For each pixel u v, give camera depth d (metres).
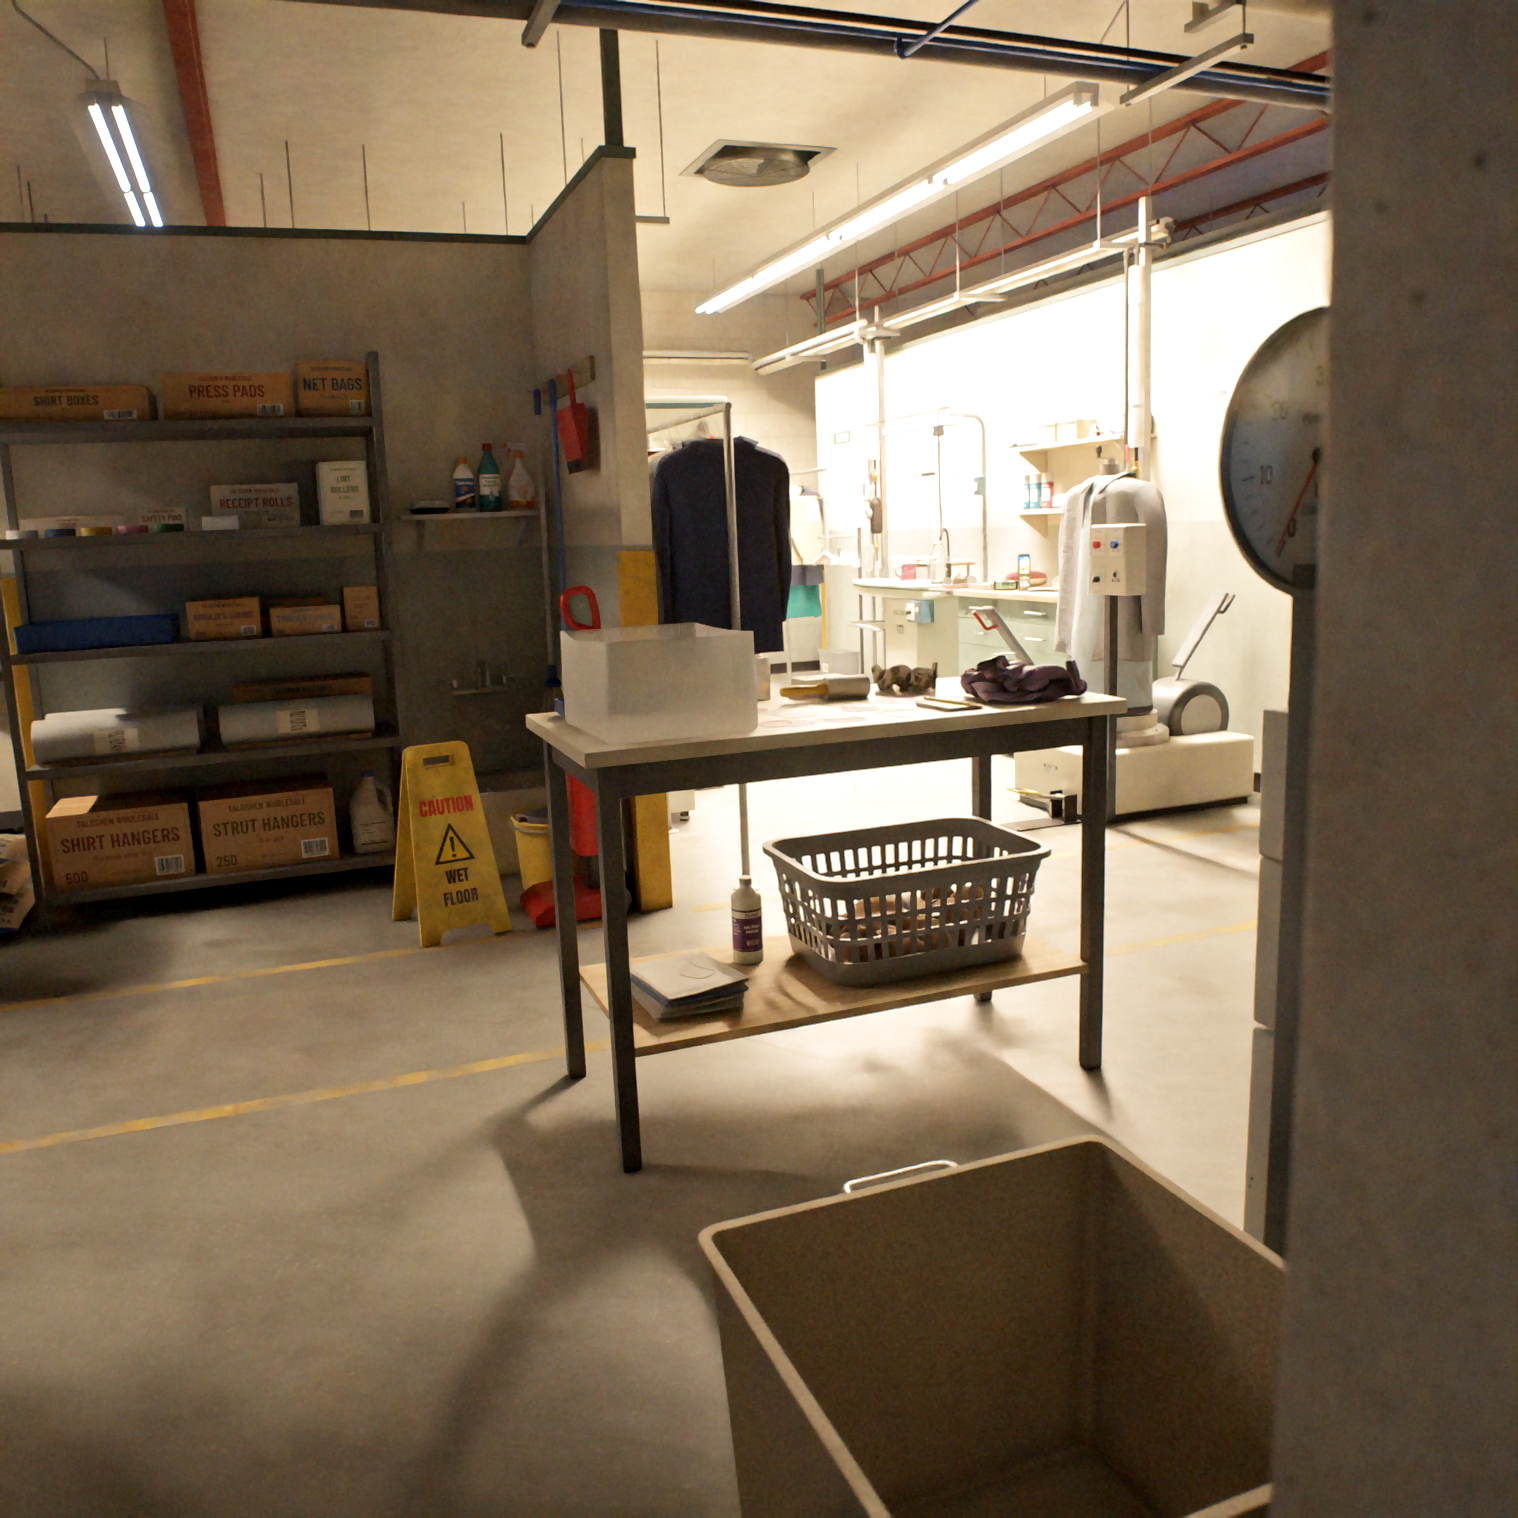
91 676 4.588
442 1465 1.700
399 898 4.200
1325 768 0.450
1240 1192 2.316
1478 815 0.391
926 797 5.813
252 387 4.251
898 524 8.632
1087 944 2.819
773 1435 1.215
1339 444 0.428
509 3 3.124
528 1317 2.030
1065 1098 2.734
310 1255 2.229
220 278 4.535
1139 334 5.628
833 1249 1.411
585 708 2.513
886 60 5.222
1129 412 5.721
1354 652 0.432
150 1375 1.903
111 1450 1.738
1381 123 0.397
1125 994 3.317
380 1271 2.173
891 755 2.570
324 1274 2.168
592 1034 3.197
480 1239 2.267
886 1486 1.473
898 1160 2.497
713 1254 1.312
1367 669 0.427
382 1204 2.399
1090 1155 1.524
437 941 3.950
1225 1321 1.320
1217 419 5.627
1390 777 0.423
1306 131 5.372
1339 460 0.429
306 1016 3.387
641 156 6.453
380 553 4.857
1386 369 0.406
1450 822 0.401
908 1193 1.439
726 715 2.449
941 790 5.952
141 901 4.571
